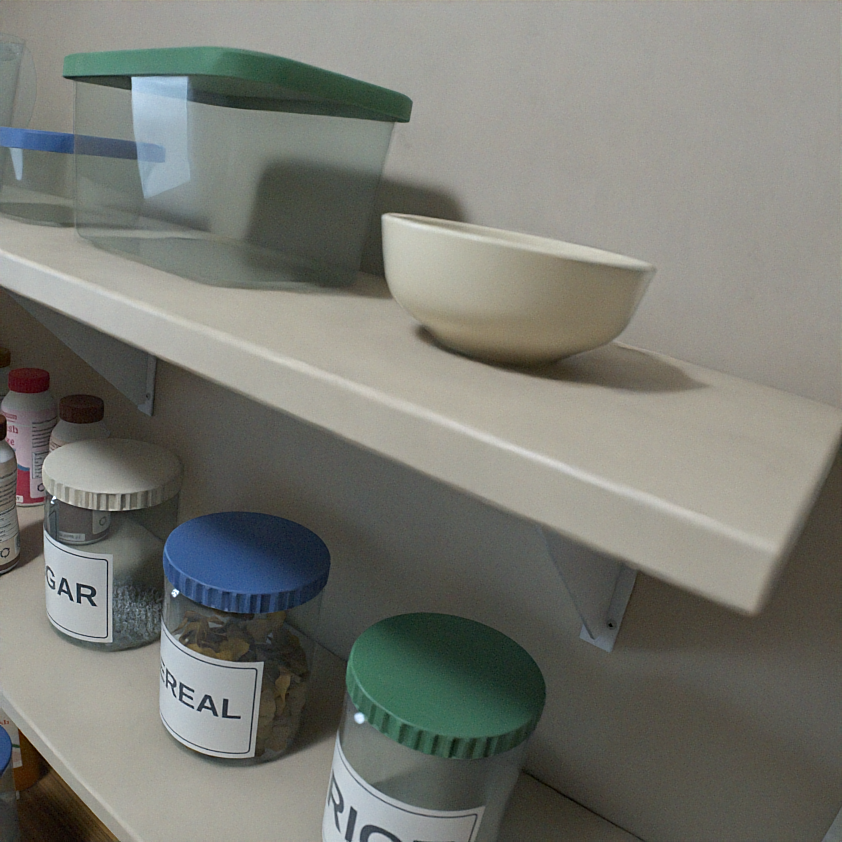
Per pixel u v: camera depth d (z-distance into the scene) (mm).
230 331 262
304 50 497
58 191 719
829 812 362
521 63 404
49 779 825
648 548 176
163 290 316
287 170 523
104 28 636
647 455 206
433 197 454
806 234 332
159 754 436
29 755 791
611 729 437
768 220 342
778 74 325
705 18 340
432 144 448
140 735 448
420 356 275
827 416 309
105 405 718
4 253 353
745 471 208
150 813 391
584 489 184
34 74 723
